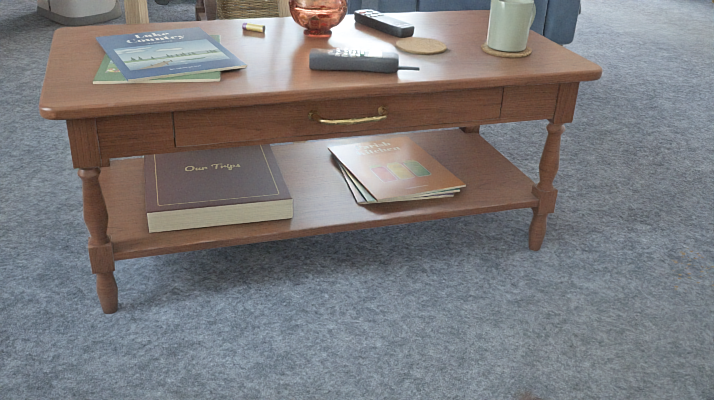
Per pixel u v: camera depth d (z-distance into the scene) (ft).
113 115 3.620
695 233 5.445
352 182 4.997
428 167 5.183
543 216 4.990
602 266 4.986
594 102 7.954
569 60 4.561
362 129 4.227
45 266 4.721
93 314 4.295
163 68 4.005
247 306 4.428
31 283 4.546
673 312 4.538
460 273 4.843
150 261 4.824
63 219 5.266
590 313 4.498
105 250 4.078
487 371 3.987
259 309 4.407
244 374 3.891
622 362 4.094
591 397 3.833
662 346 4.233
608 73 8.920
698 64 9.444
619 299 4.643
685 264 5.048
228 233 4.363
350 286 4.660
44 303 4.369
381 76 4.126
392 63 4.130
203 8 8.687
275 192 4.540
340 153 5.338
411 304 4.513
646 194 5.997
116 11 10.308
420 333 4.261
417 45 4.633
